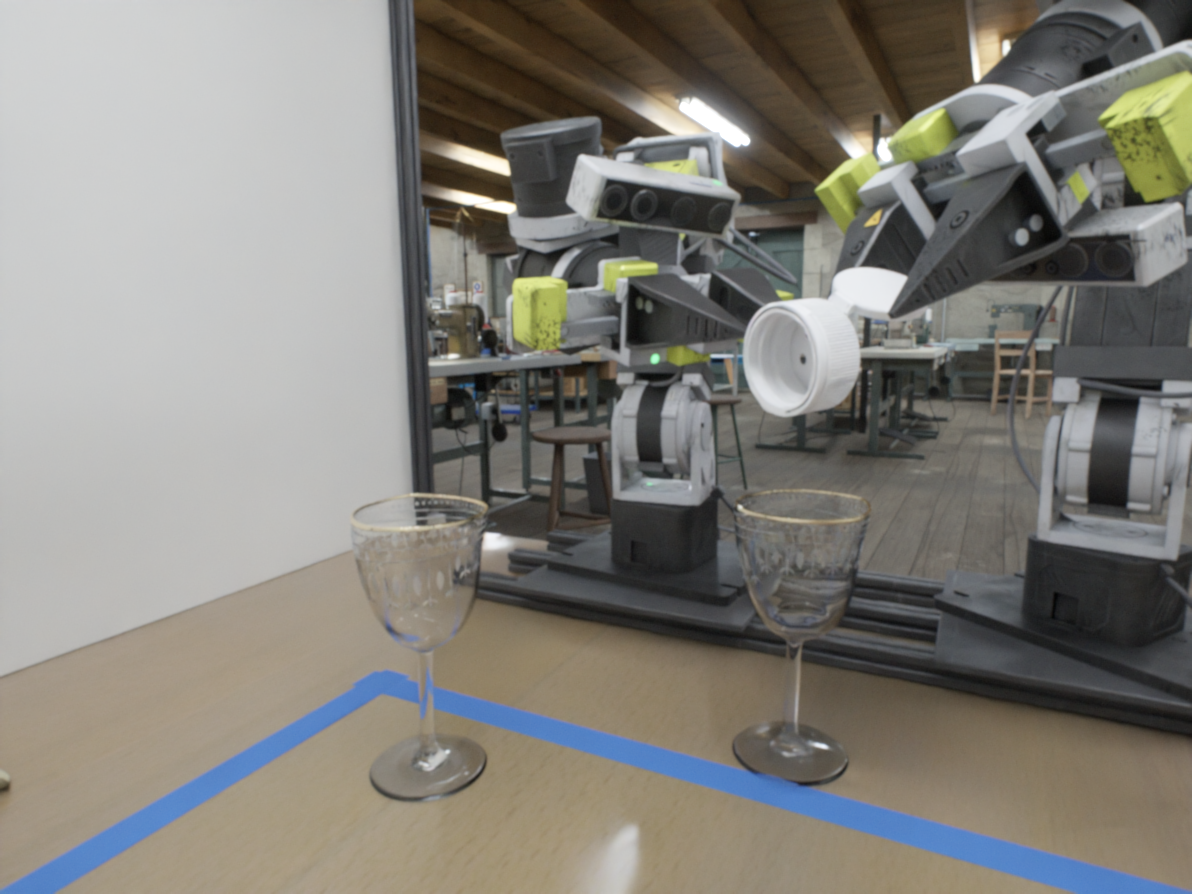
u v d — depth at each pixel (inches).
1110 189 19.39
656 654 22.10
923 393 383.71
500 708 19.04
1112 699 17.53
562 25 187.31
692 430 24.42
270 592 27.63
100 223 22.62
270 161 27.79
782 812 14.89
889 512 150.00
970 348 346.43
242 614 25.52
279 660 21.95
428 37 186.66
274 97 27.77
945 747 17.11
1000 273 10.51
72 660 22.09
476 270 506.62
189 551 25.91
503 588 26.14
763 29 189.40
